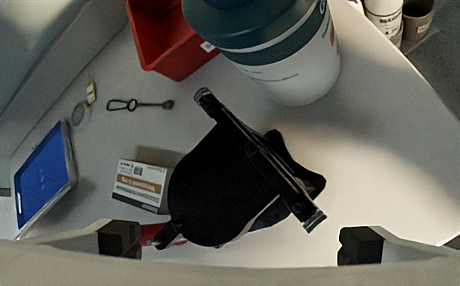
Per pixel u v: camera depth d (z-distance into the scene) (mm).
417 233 222
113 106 473
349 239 86
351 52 291
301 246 272
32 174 566
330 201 269
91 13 461
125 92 465
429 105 240
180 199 220
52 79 540
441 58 977
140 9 434
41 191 533
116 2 466
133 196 360
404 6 787
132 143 427
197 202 212
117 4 470
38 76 515
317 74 246
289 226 283
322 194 275
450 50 963
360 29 291
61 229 479
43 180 535
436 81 973
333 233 260
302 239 273
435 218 217
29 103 560
